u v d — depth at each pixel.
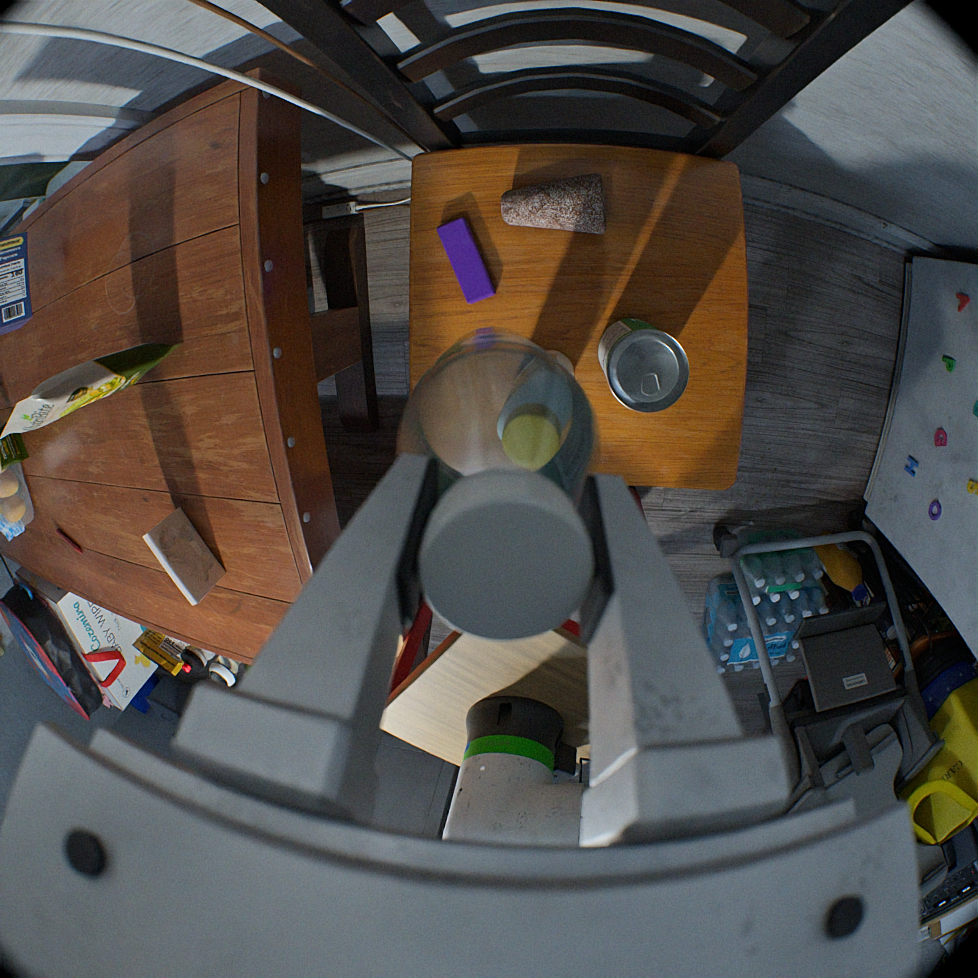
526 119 0.542
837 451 0.990
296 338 0.379
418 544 0.080
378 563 0.071
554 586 0.076
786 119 0.332
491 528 0.072
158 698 2.195
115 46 0.136
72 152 0.261
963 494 0.524
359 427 1.200
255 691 0.051
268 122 0.259
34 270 0.338
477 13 0.235
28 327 0.381
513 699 0.605
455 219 0.421
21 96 0.113
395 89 0.254
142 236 0.304
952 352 0.528
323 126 0.511
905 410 0.740
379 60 0.208
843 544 1.032
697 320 0.429
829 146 0.355
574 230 0.388
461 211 0.426
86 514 0.516
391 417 1.226
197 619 0.549
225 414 0.378
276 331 0.346
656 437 0.502
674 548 1.241
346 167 0.777
